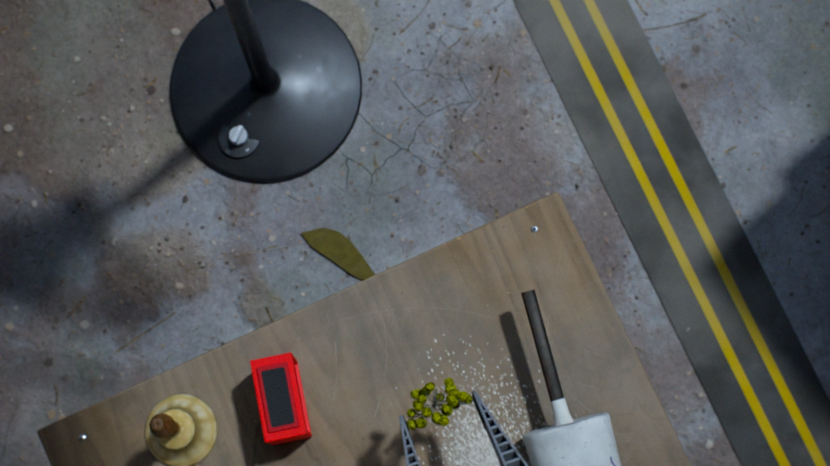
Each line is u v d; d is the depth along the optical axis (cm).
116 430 177.3
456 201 263.7
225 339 259.5
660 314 260.7
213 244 262.2
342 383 178.4
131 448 177.0
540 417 177.8
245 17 223.0
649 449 177.3
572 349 179.2
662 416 178.0
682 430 257.4
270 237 262.4
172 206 263.2
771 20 269.5
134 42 268.1
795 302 261.2
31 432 256.7
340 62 265.4
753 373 258.3
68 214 262.9
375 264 261.8
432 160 264.9
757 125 266.3
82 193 263.5
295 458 176.9
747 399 257.5
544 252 181.1
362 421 177.6
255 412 177.7
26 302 260.3
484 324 179.6
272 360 169.7
